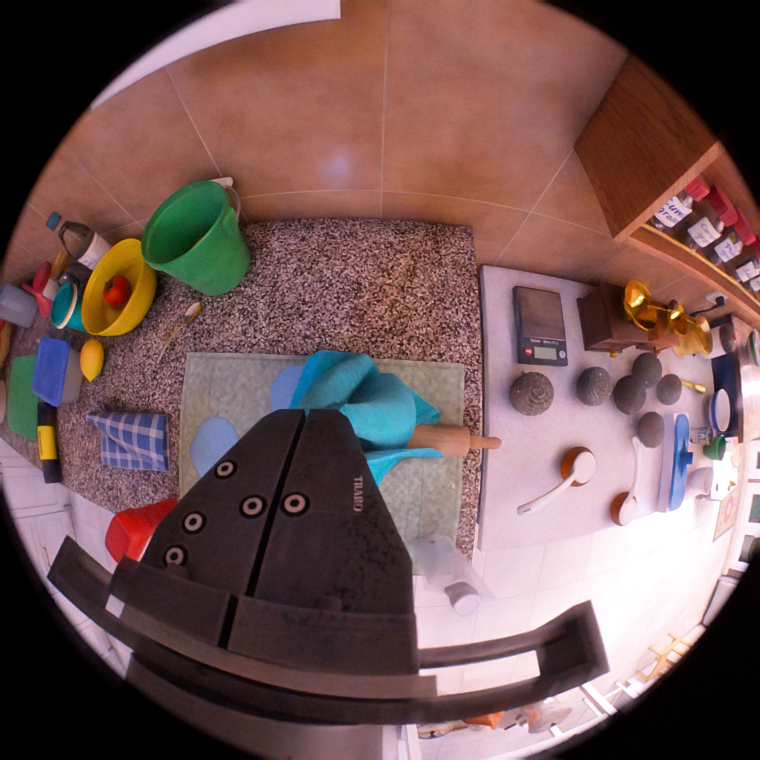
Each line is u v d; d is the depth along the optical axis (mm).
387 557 58
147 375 407
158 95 155
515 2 82
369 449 375
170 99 171
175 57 71
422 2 104
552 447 536
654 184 149
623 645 1039
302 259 451
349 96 232
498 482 521
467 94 220
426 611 1130
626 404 510
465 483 403
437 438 367
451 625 1115
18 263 306
